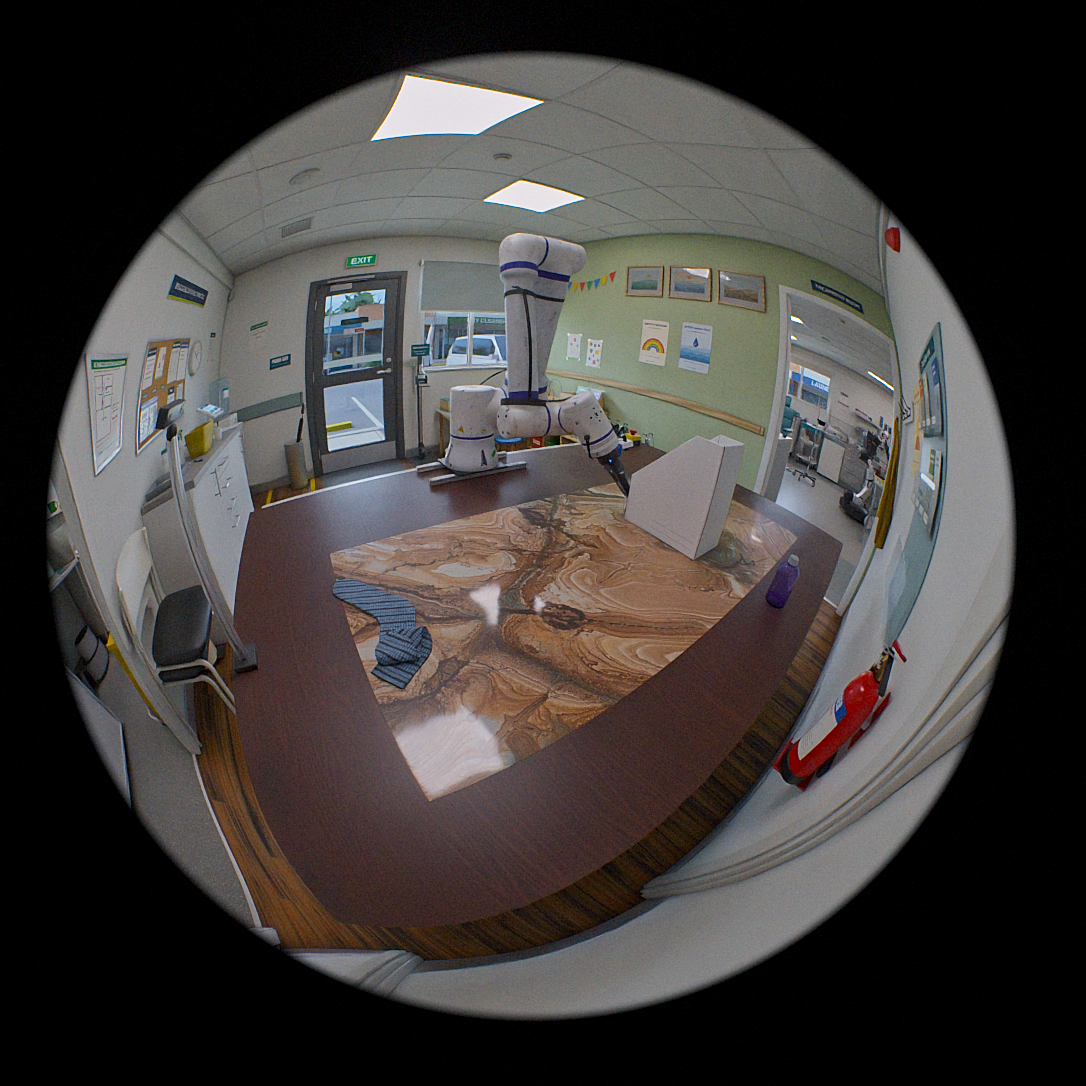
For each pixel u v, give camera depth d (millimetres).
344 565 761
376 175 837
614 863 707
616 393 3229
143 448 646
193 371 1227
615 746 437
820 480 4892
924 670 123
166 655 537
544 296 936
